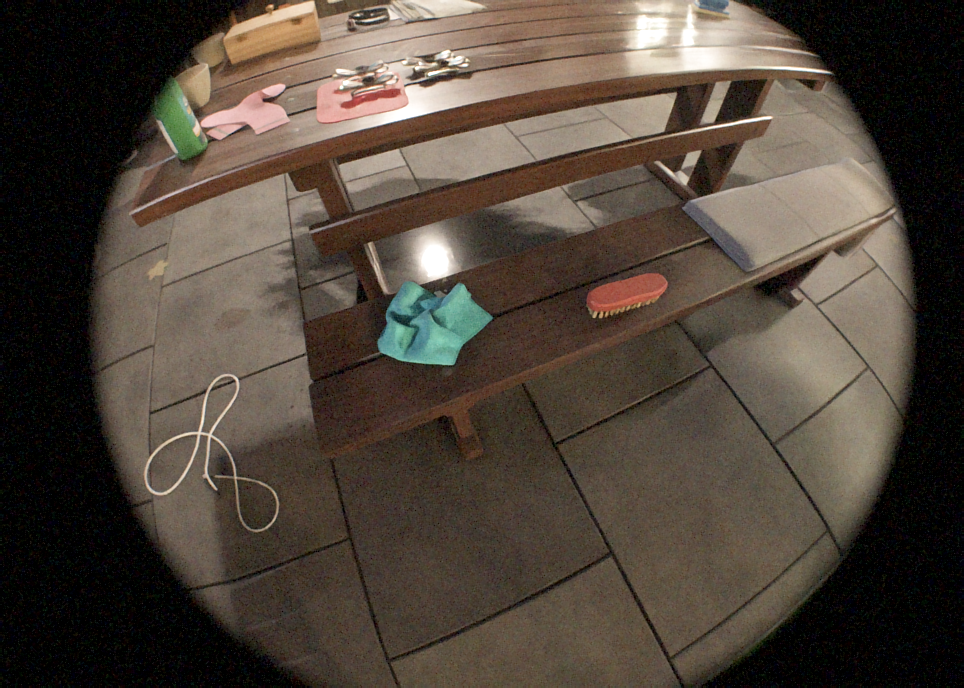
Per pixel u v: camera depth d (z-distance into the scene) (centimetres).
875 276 138.6
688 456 99.4
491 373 64.4
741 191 92.3
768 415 105.5
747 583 80.6
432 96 58.1
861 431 101.1
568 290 76.1
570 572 84.1
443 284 75.6
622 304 68.1
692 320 124.9
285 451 99.5
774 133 202.3
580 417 106.0
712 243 85.4
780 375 112.9
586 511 91.9
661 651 73.6
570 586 82.4
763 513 90.0
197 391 108.9
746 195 91.2
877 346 118.6
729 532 87.9
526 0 95.0
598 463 98.8
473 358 71.0
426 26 80.5
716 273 77.6
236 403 107.1
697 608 78.4
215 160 49.4
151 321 124.1
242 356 116.4
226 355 116.5
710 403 108.0
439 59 63.9
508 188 96.0
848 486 92.0
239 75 69.0
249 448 99.6
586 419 105.7
